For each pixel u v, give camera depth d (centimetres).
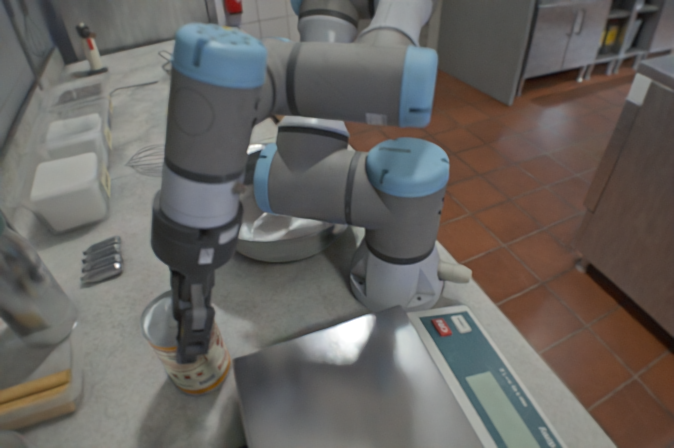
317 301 54.3
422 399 36.2
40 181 65.0
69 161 69.4
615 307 152.1
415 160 42.3
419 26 38.3
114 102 108.8
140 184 77.6
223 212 31.3
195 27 25.7
